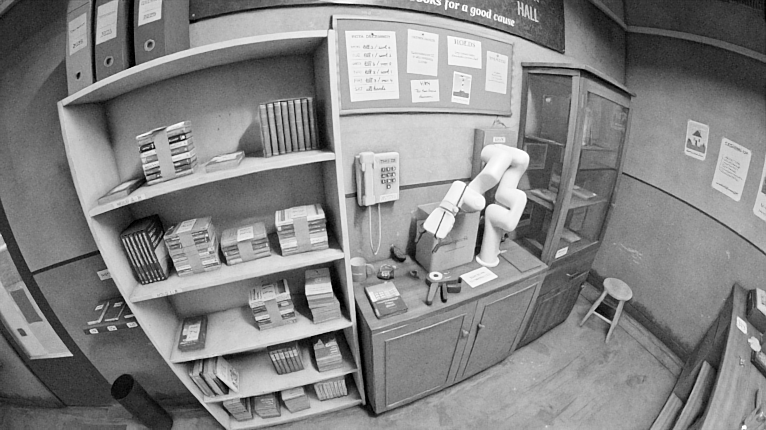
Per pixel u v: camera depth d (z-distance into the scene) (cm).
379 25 87.9
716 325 90.5
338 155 81.7
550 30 107.9
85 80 40.0
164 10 41.9
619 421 112.7
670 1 65.9
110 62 42.4
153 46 46.1
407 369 126.9
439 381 146.9
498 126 130.6
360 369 136.4
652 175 154.2
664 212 149.4
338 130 77.9
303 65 87.4
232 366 133.7
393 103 106.7
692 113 98.5
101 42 37.0
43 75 40.2
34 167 54.6
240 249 92.5
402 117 112.2
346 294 114.6
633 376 138.3
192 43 68.5
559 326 200.2
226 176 72.5
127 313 87.6
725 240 92.1
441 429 139.8
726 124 70.5
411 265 139.9
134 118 71.2
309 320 119.0
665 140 132.2
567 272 155.1
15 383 73.7
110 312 87.0
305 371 134.0
